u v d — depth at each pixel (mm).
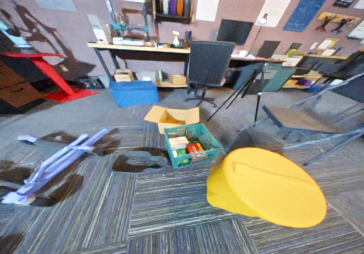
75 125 1123
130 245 477
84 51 1723
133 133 1074
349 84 621
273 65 1758
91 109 1404
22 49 1209
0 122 1094
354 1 1651
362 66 604
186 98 1893
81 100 1597
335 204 658
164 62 2009
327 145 1095
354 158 972
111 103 1574
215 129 1206
